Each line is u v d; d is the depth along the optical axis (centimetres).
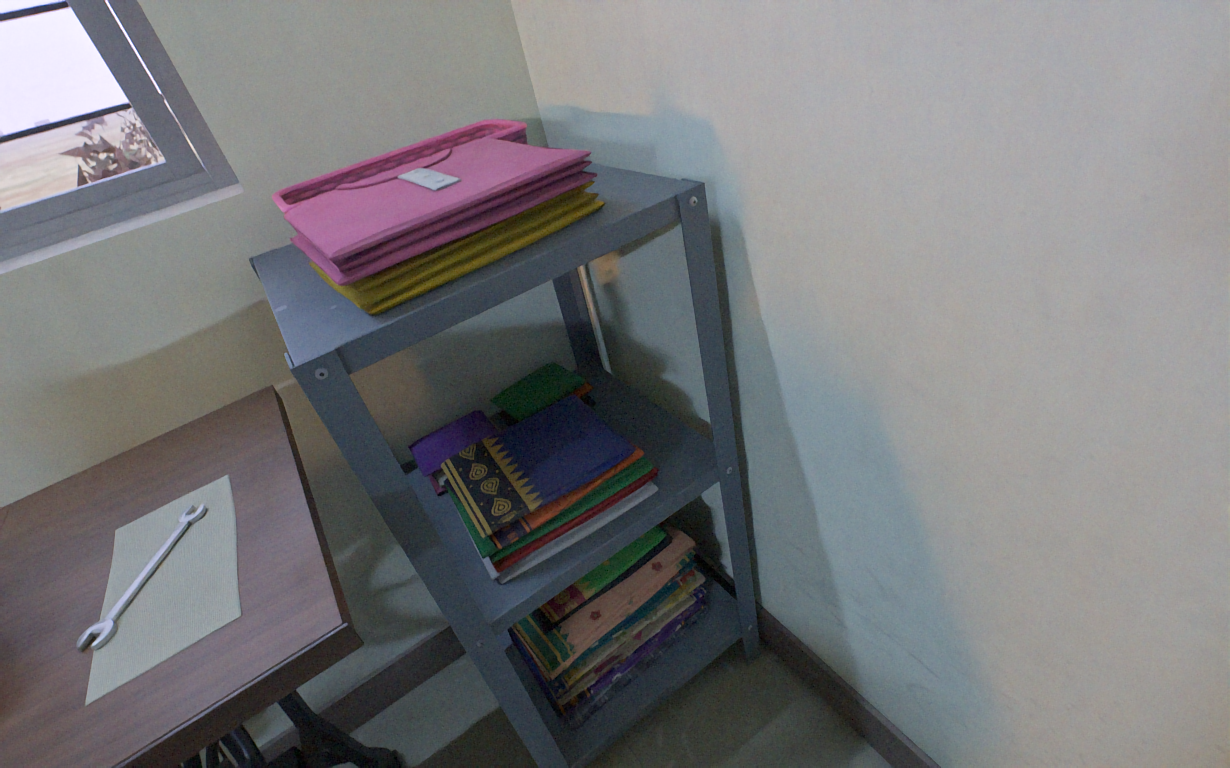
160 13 62.5
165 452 63.4
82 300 68.0
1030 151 37.3
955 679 69.0
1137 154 33.0
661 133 66.9
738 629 101.0
